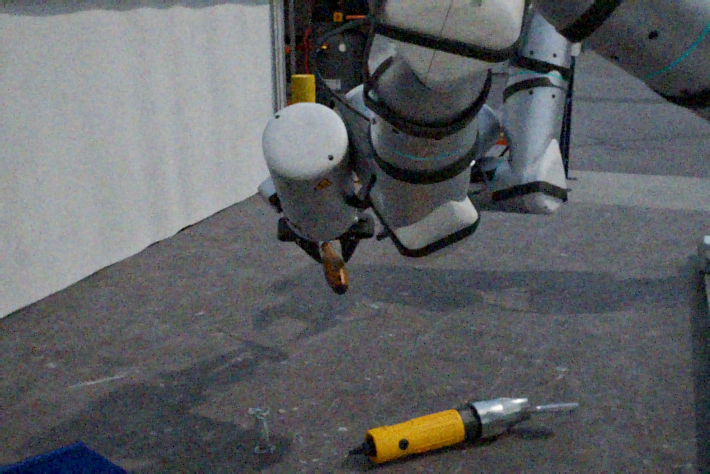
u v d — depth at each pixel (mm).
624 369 1211
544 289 1537
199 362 1251
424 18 570
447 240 924
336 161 926
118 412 1105
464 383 1174
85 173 1614
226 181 2140
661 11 630
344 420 1077
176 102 1891
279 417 1086
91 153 1624
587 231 1900
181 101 1905
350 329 1366
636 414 1083
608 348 1282
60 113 1533
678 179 6266
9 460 994
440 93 672
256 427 1001
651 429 1046
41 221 1505
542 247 1787
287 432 1049
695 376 1186
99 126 1634
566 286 1551
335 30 654
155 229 1856
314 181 932
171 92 1870
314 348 1295
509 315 1417
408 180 805
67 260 1581
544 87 1433
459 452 999
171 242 1856
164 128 1844
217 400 1134
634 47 653
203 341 1326
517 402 1034
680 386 1157
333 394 1147
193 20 1931
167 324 1396
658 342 1302
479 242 1828
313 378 1195
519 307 1452
